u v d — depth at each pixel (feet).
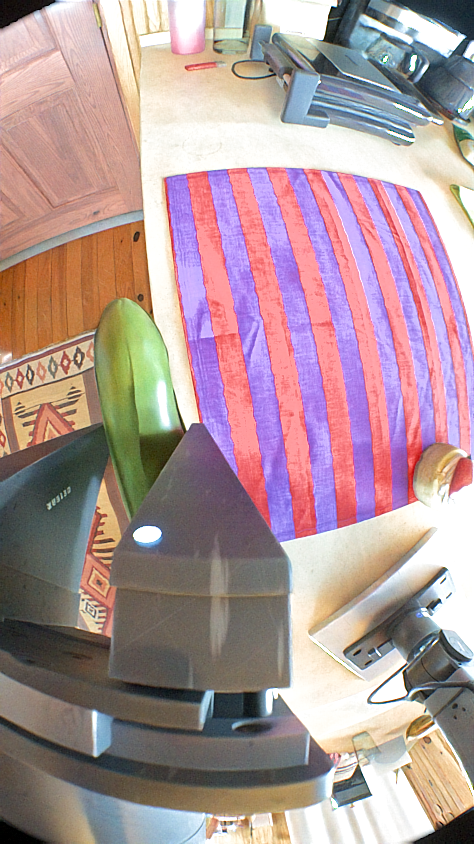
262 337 0.870
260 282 0.858
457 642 0.597
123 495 0.371
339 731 1.086
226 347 0.867
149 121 0.768
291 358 0.880
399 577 0.923
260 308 0.864
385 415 0.911
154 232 0.829
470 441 0.944
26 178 1.967
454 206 0.868
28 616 0.176
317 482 0.914
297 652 0.975
